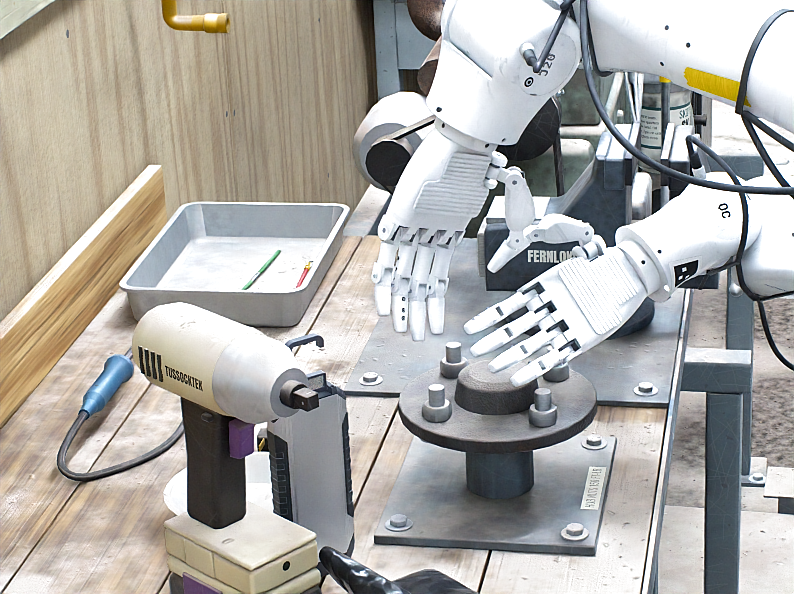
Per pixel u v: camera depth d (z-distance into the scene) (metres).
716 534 2.840
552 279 1.780
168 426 2.045
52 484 1.937
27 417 2.082
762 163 3.563
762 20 1.446
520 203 1.619
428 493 1.862
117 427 2.051
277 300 2.250
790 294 1.839
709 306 4.601
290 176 3.341
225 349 1.538
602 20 1.510
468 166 1.585
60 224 2.284
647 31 1.491
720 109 6.021
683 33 1.470
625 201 2.156
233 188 2.998
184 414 1.608
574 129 2.828
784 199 1.814
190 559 1.632
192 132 2.782
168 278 2.426
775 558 3.348
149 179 2.511
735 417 2.766
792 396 4.135
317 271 2.346
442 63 1.564
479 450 1.762
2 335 2.055
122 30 2.478
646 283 1.787
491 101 1.529
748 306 3.670
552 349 1.861
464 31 1.542
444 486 1.874
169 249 2.450
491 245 2.199
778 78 1.428
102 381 2.047
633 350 2.156
